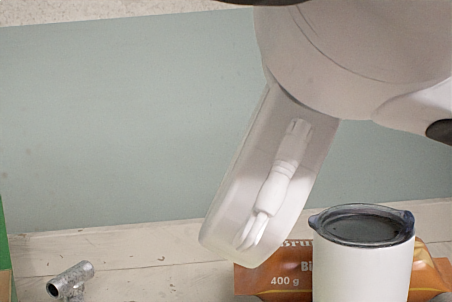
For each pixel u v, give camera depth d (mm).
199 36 739
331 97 291
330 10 245
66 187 804
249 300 758
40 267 828
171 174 804
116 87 758
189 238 822
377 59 253
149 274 821
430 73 259
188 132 783
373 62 255
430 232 835
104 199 813
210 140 789
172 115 774
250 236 321
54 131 775
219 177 808
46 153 785
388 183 823
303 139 318
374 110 296
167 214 825
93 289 799
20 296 797
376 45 247
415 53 247
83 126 774
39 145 781
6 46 733
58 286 738
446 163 816
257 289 710
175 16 729
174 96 765
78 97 760
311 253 704
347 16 242
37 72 746
